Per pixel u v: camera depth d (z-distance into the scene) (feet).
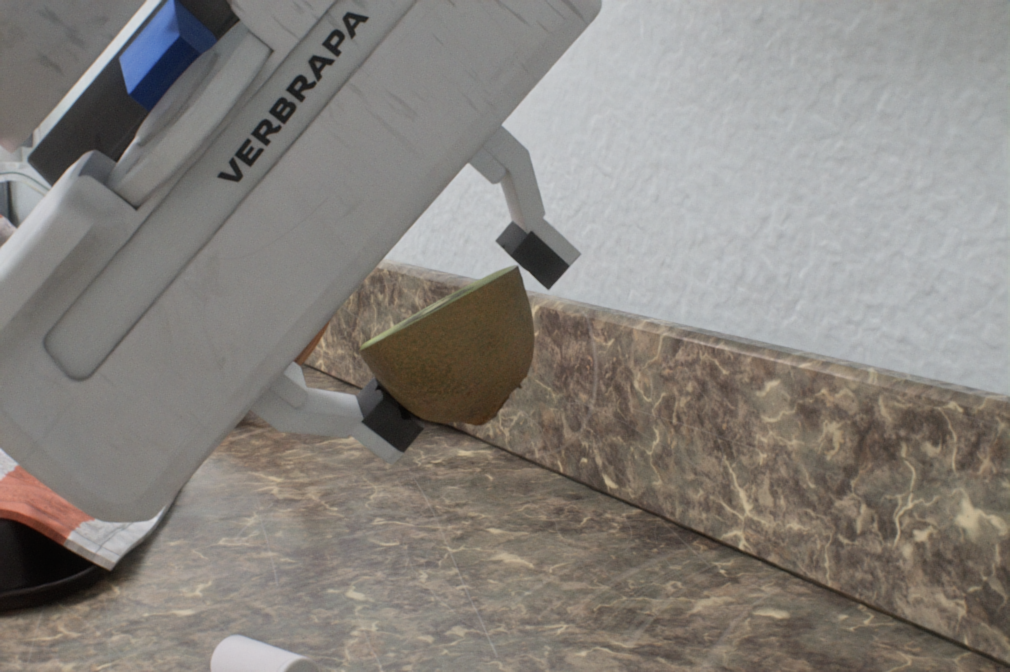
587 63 2.280
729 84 1.967
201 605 1.751
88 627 1.676
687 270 2.089
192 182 1.056
